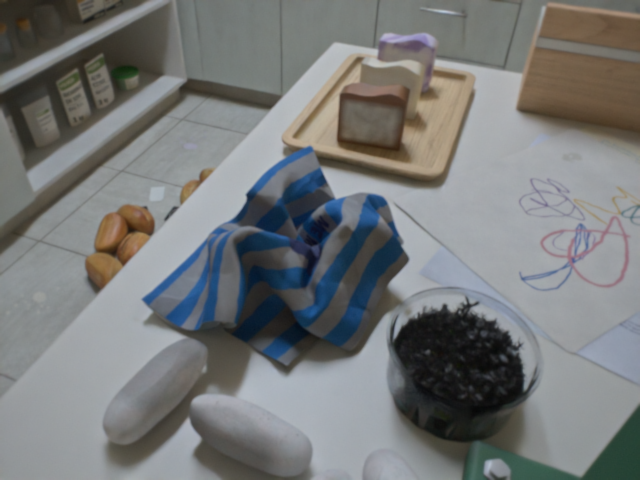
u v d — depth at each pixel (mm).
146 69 2502
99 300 422
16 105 2227
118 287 433
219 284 359
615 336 406
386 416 352
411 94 625
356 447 335
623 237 493
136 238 1673
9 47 1784
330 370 378
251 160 579
